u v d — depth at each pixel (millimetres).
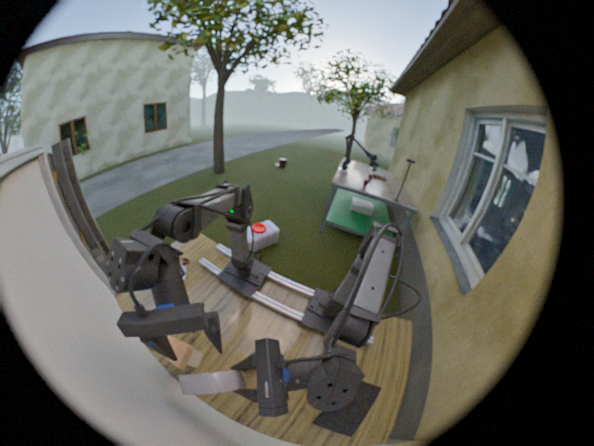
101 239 1261
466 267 563
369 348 393
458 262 651
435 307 653
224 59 2476
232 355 392
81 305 146
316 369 135
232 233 517
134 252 148
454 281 583
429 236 1184
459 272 572
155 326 120
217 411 183
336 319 220
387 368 290
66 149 674
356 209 2435
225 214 344
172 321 130
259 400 96
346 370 103
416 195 1780
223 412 185
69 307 96
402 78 1910
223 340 440
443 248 878
